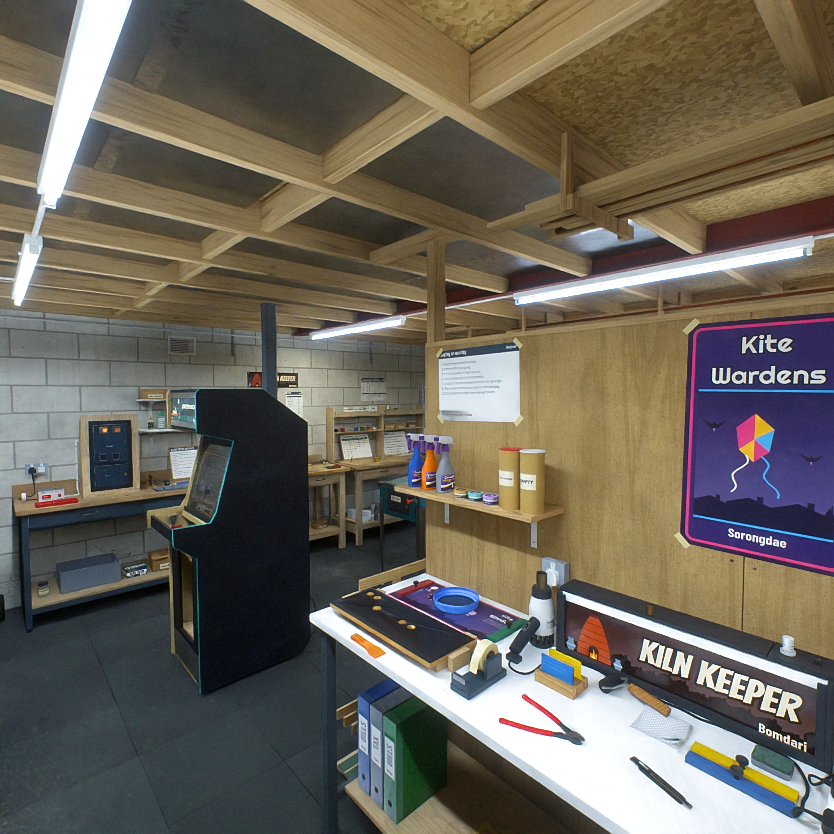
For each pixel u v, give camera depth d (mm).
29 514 3371
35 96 1068
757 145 1128
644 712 1194
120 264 2679
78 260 2548
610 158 1627
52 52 1058
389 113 1280
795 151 1157
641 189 1369
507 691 1299
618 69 1197
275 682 2812
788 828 888
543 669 1345
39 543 3905
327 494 5758
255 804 1976
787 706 1070
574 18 931
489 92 1092
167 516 3024
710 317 1279
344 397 5880
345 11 898
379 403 6254
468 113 1140
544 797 1725
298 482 3026
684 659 1228
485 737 1137
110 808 1960
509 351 1773
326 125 1352
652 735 1124
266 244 2426
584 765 1040
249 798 2006
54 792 2040
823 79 1049
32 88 1046
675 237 2055
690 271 2374
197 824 1885
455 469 2001
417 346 6680
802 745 1051
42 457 3901
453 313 4532
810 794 963
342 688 2752
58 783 2087
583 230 1713
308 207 1760
